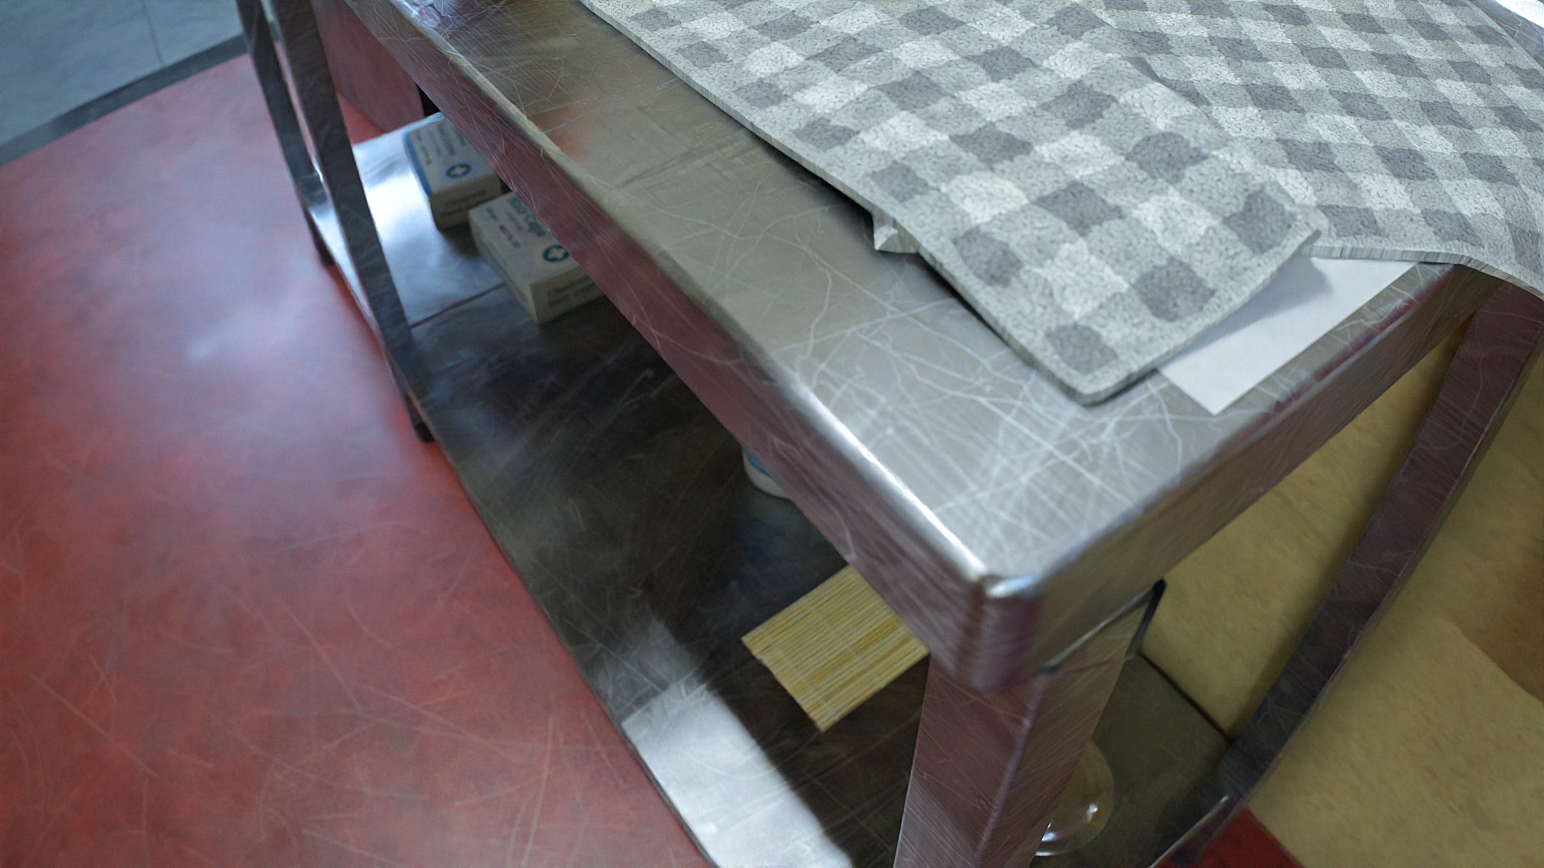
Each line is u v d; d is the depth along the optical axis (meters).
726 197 0.290
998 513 0.212
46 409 1.495
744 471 1.111
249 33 1.368
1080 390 0.229
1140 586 0.236
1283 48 0.341
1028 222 0.259
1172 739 0.874
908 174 0.275
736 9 0.364
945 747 0.302
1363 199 0.277
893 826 0.840
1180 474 0.217
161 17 2.578
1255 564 0.773
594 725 1.113
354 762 1.084
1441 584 0.612
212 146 2.017
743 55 0.339
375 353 1.536
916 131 0.289
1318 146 0.296
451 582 1.248
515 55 0.358
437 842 1.020
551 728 1.112
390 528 1.308
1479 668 0.603
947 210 0.263
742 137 0.311
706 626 0.984
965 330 0.249
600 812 1.043
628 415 1.173
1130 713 0.895
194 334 1.595
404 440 1.411
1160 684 0.912
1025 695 0.246
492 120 0.347
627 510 1.082
